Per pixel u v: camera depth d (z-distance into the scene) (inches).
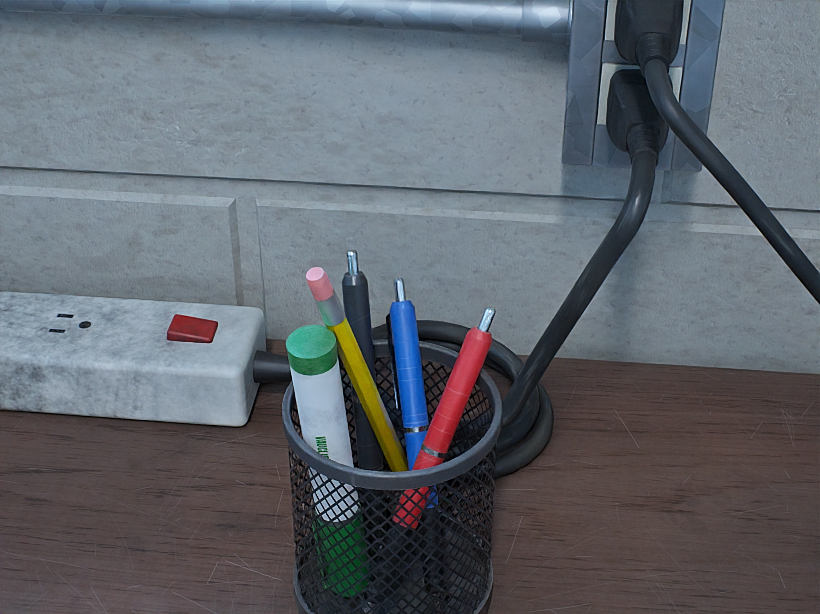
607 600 21.53
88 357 24.55
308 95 25.21
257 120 25.62
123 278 28.12
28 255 28.04
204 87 25.34
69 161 26.58
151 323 25.42
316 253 27.23
